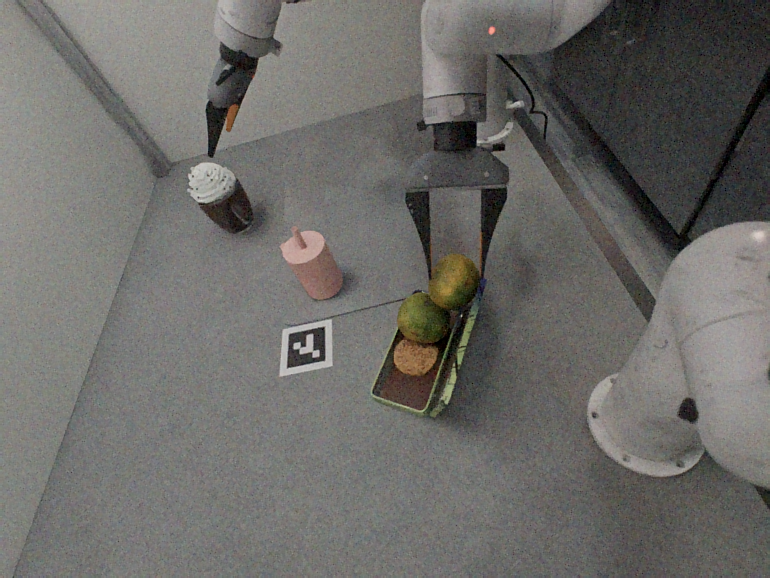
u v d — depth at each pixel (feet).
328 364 2.052
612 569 1.360
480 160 1.562
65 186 2.513
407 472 1.671
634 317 1.875
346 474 1.715
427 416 1.793
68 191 2.526
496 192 1.618
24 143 2.303
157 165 3.457
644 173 4.868
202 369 2.193
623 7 4.555
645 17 4.232
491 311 2.047
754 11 3.032
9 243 2.076
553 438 1.637
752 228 0.878
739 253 0.850
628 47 4.628
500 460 1.628
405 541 1.527
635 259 4.816
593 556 1.390
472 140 1.549
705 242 0.929
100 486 1.907
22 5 2.524
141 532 1.743
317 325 2.213
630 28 4.516
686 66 3.822
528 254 2.214
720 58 3.424
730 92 3.402
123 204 2.994
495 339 1.950
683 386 1.074
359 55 3.139
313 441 1.830
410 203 1.667
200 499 1.776
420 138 3.070
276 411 1.955
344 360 2.048
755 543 1.327
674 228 4.540
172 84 3.100
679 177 4.267
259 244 2.713
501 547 1.457
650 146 4.636
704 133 3.787
